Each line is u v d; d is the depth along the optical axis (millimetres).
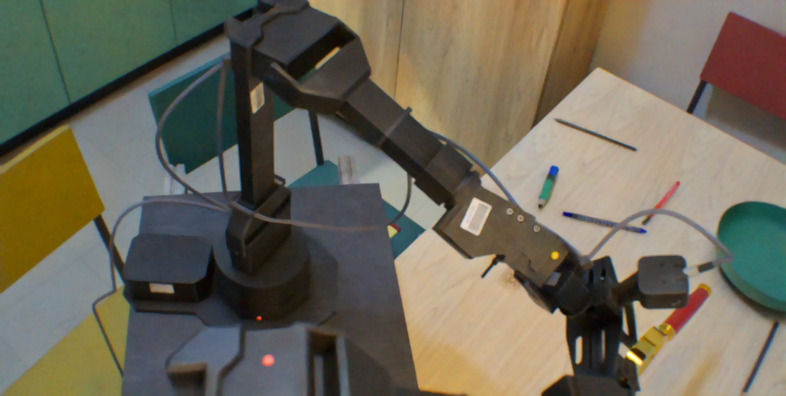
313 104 616
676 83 1807
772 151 1722
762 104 1595
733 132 1770
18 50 1944
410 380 879
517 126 1813
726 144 1333
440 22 1789
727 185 1247
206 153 1303
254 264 863
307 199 1084
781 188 1256
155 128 2309
